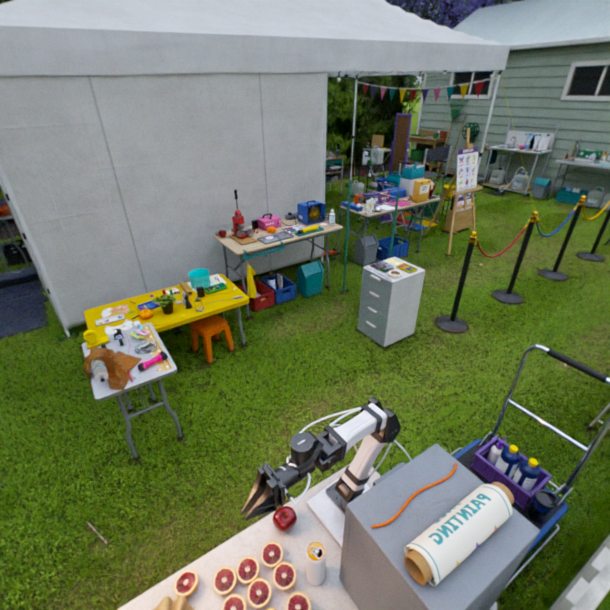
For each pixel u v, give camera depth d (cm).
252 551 117.8
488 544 80.3
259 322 364.2
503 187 753.4
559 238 533.9
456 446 235.1
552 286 412.3
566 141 686.1
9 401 277.3
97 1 299.6
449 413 258.0
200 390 282.2
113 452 238.1
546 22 710.0
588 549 177.8
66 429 254.3
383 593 86.2
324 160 413.2
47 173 284.0
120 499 207.7
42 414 267.5
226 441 242.0
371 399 111.1
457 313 368.7
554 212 633.6
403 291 302.0
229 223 384.6
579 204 385.7
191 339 338.3
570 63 646.1
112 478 220.2
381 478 96.9
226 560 115.8
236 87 329.9
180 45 292.2
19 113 260.4
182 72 301.0
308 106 374.6
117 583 173.3
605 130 633.8
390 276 295.1
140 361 217.2
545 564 177.5
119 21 281.0
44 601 169.5
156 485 215.9
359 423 103.8
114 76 279.9
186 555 184.2
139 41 277.3
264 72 335.4
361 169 986.6
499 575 77.8
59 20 260.3
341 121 917.7
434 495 90.0
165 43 286.3
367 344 329.5
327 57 361.1
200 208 360.9
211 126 333.0
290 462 93.8
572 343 323.4
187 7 336.0
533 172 748.0
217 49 307.4
